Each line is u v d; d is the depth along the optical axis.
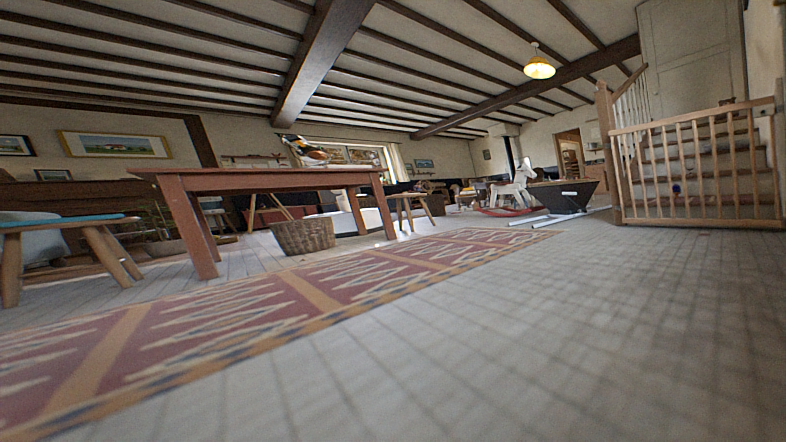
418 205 5.658
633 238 1.090
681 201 1.221
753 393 0.294
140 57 2.242
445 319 0.535
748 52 1.678
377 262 1.072
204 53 2.269
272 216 3.748
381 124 4.724
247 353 0.470
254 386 0.384
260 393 0.368
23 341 0.612
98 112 2.939
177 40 2.072
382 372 0.388
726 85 1.916
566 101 4.527
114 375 0.439
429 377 0.368
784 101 0.868
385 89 3.350
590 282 0.659
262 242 2.163
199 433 0.309
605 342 0.411
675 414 0.277
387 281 0.810
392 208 5.097
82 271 1.546
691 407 0.283
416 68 2.879
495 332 0.469
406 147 5.763
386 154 5.477
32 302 0.960
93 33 1.879
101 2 1.656
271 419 0.320
